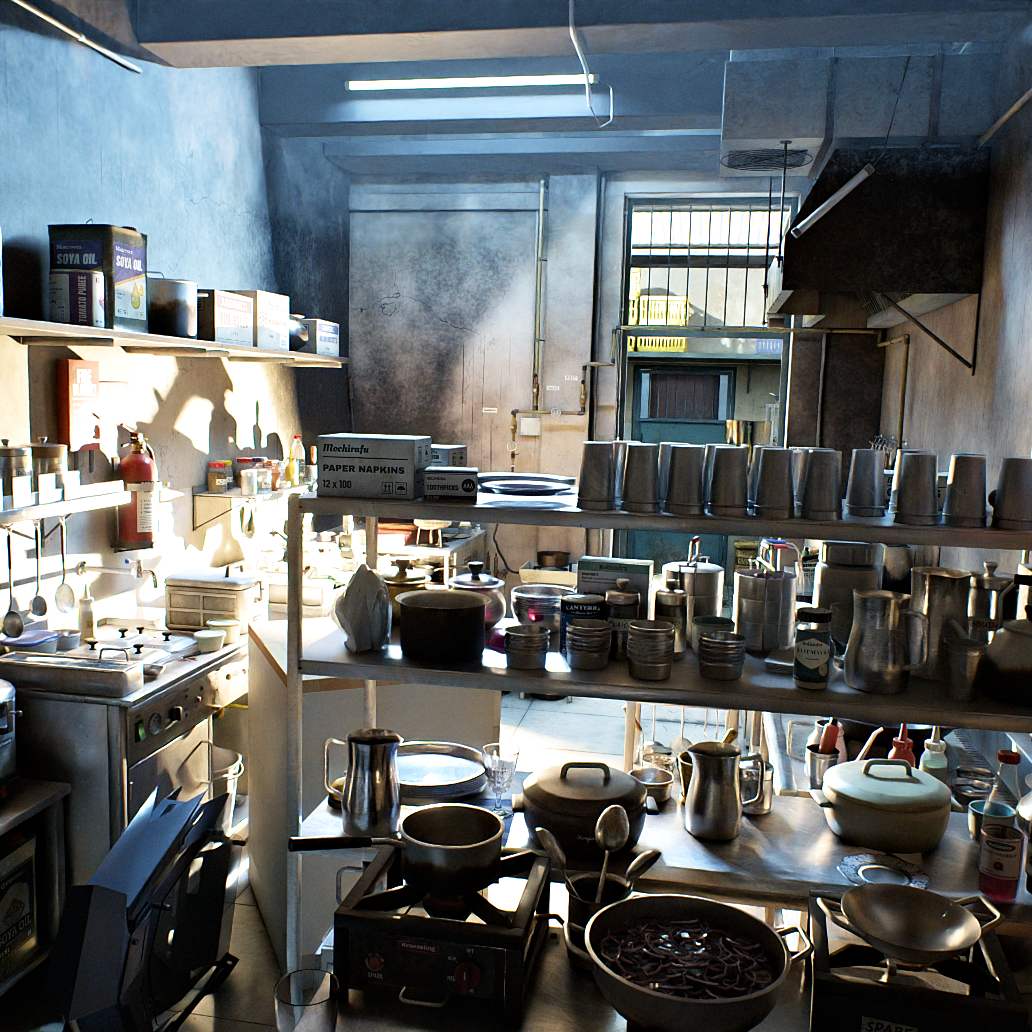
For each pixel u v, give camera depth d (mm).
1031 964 2662
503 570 5969
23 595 3351
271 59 3977
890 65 3686
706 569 2136
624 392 6149
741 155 4426
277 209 5141
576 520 1826
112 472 3821
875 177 3736
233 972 3054
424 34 3652
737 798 2051
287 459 4632
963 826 2148
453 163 5775
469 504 1881
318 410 5817
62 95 3423
